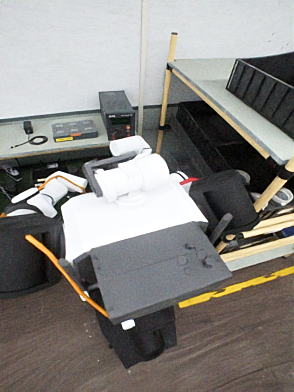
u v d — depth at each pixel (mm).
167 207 436
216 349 1360
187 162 1587
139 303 313
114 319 309
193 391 1253
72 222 408
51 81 997
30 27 848
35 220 404
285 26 1105
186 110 1128
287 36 1141
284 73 802
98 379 1252
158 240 383
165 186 476
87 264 391
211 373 1295
